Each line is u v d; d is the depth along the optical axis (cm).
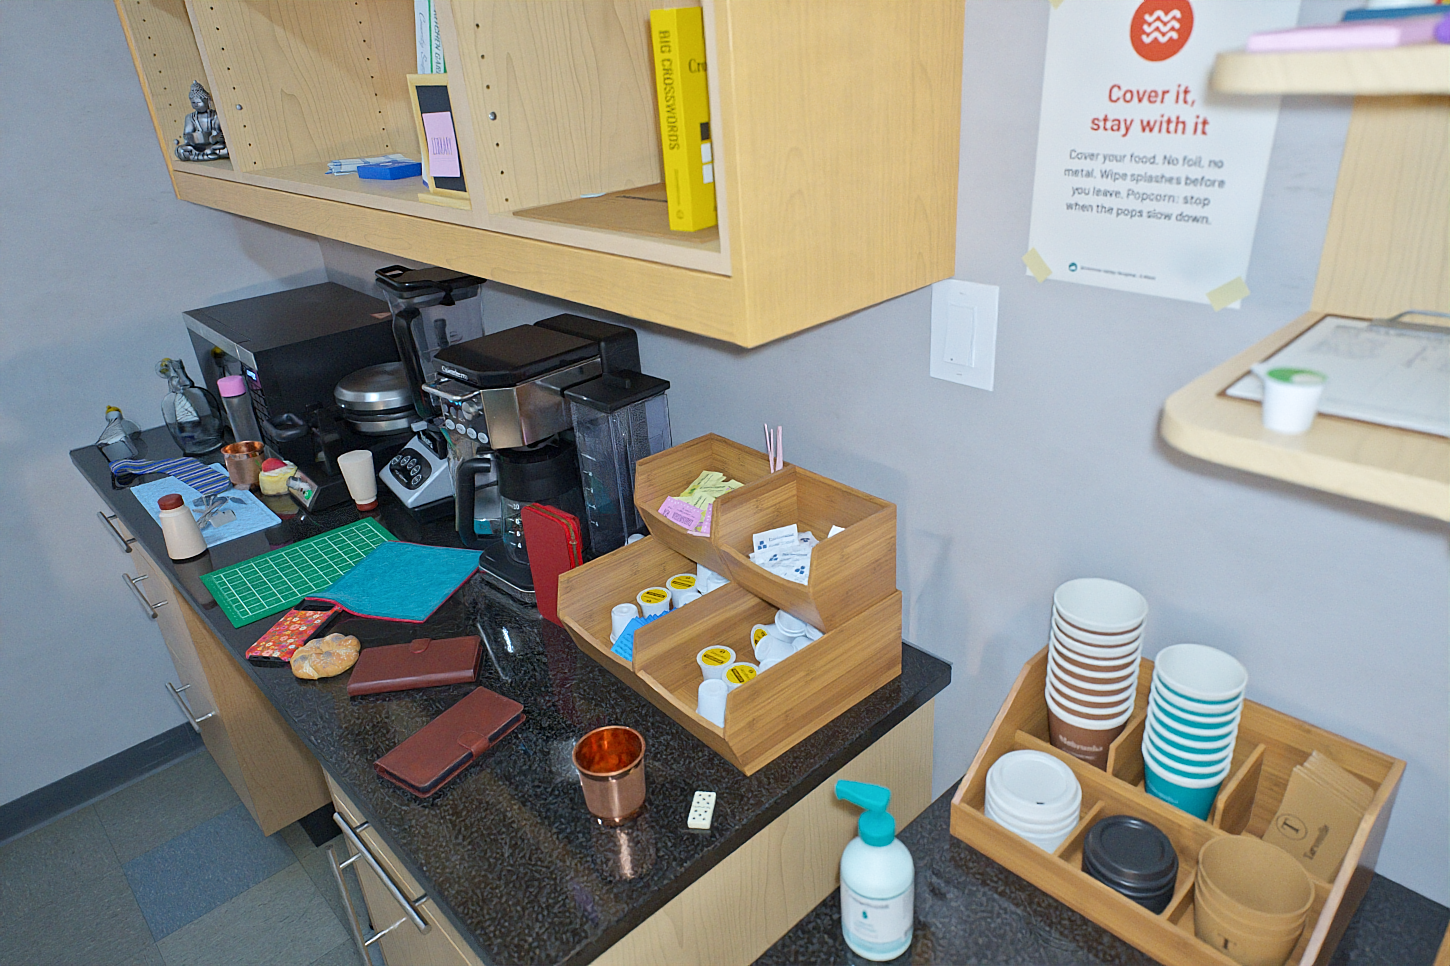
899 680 126.5
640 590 141.4
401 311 160.5
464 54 109.3
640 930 101.8
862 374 123.1
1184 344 91.2
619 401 134.2
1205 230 86.2
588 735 108.3
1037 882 95.4
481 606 150.2
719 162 83.9
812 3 82.0
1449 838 89.1
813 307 92.9
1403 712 88.2
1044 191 96.2
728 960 115.1
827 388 128.7
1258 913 80.2
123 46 210.1
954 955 89.4
